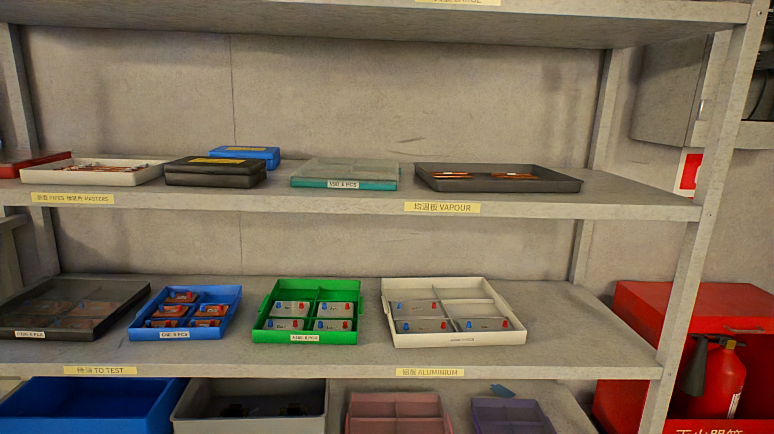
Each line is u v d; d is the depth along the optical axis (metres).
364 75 1.305
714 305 1.323
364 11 0.844
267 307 1.203
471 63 1.308
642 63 1.324
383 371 0.999
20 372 0.962
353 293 1.339
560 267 1.501
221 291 1.295
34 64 1.260
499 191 0.978
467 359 1.029
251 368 0.983
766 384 1.427
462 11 0.809
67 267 1.430
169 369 0.975
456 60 1.304
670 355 1.015
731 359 1.416
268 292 1.334
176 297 1.245
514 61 1.311
